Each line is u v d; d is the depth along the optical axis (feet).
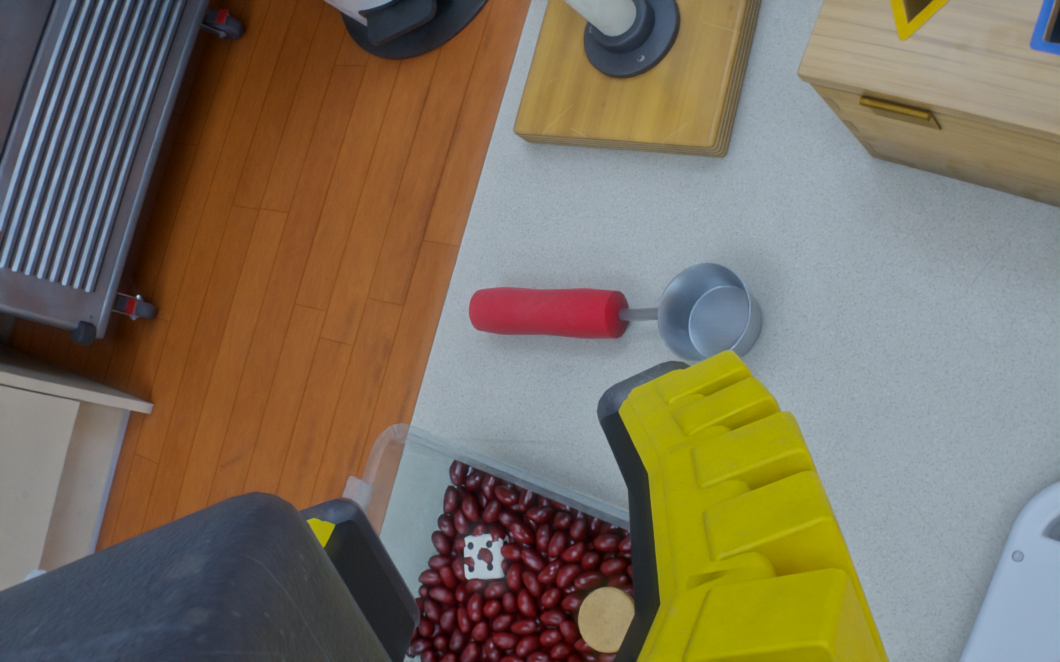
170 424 6.170
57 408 5.773
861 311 1.565
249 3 6.612
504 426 1.871
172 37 6.044
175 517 5.987
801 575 0.288
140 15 5.846
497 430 1.877
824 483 1.543
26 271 5.601
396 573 0.498
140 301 6.285
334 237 5.729
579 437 1.785
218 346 6.068
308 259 5.804
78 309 5.907
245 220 6.165
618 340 1.783
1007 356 1.433
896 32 1.292
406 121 5.618
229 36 6.552
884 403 1.518
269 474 5.637
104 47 5.708
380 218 5.572
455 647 1.731
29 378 5.605
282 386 5.715
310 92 6.090
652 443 0.411
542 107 1.894
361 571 0.468
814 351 1.593
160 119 6.109
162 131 6.123
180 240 6.470
